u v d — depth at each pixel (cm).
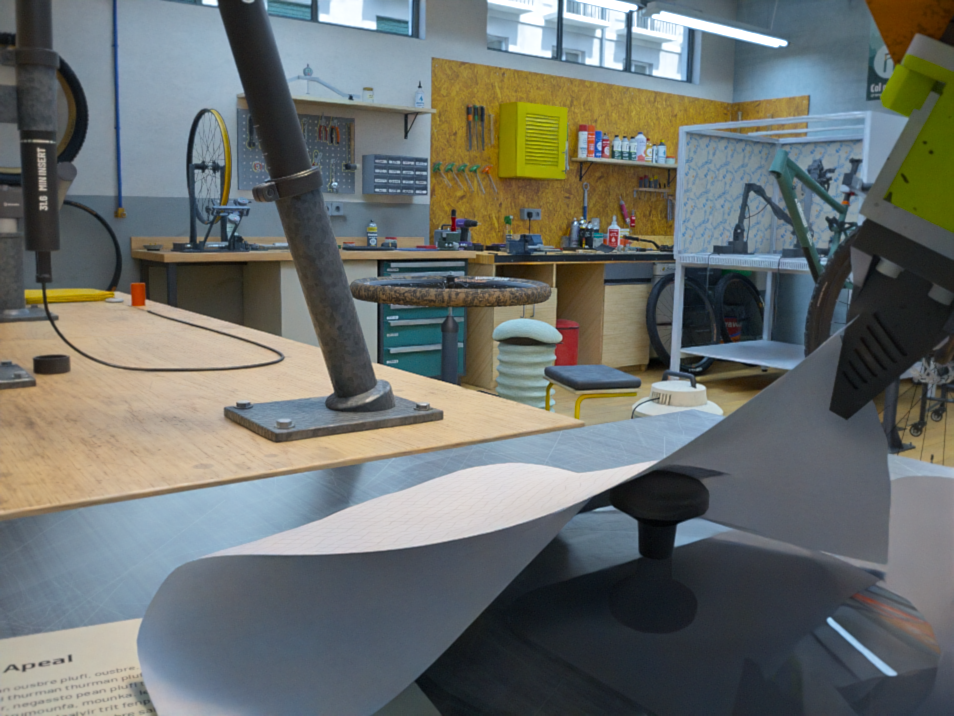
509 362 418.0
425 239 591.1
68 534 39.1
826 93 683.0
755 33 657.2
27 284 451.1
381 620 29.2
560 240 656.0
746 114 742.9
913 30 22.5
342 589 31.7
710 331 670.0
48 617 30.9
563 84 642.3
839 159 588.1
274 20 509.0
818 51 685.3
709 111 739.2
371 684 25.7
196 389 79.2
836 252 217.8
